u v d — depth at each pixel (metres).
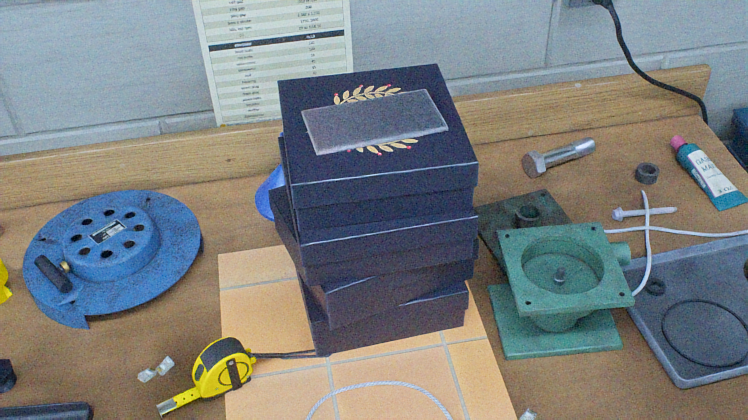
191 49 1.129
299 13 1.120
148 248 1.087
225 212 1.211
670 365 0.954
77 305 1.038
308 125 0.880
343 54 1.177
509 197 1.217
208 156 1.233
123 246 1.075
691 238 1.140
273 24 1.124
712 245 1.107
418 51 1.199
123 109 1.174
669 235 1.146
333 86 0.949
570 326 1.008
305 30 1.140
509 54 1.233
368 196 0.842
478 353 0.997
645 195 1.191
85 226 1.107
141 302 1.039
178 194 1.245
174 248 1.111
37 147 1.190
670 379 0.964
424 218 0.877
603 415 0.930
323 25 1.140
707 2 1.235
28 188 1.211
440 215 0.880
